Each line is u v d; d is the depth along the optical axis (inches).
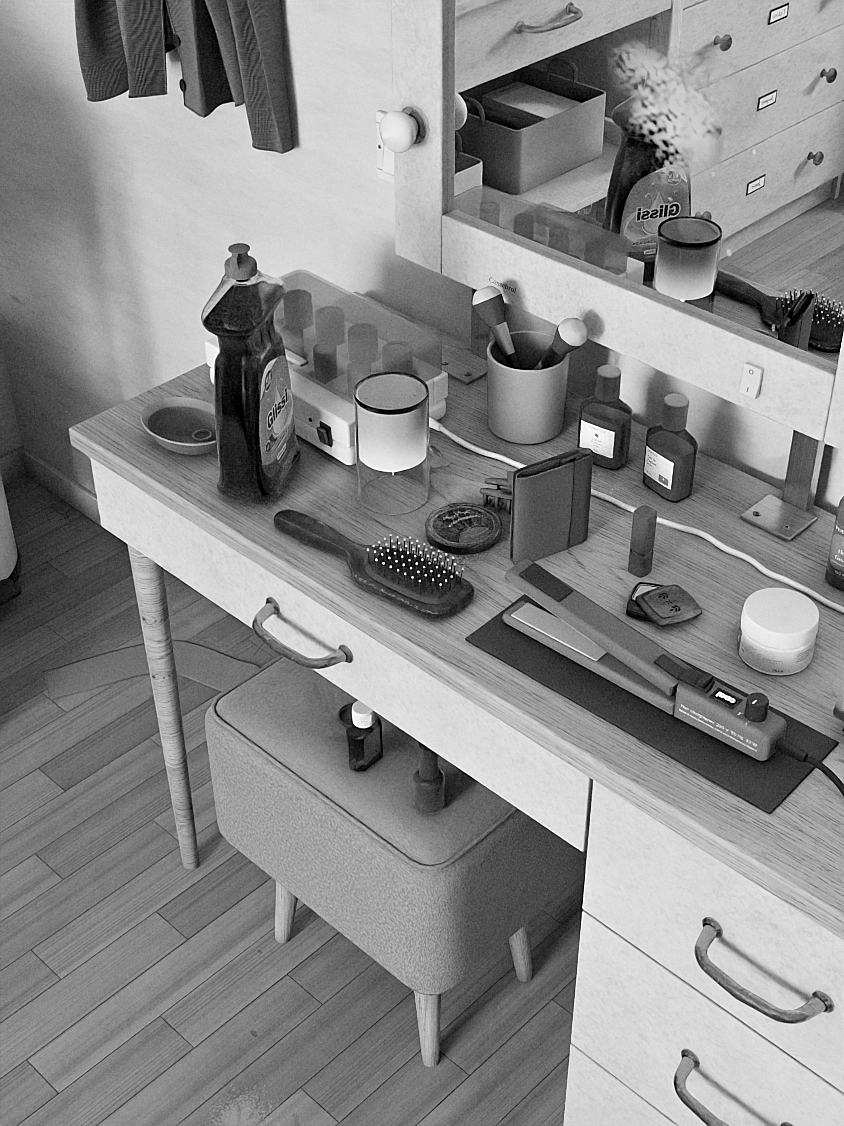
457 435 67.49
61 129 92.55
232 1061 76.78
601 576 59.57
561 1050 77.13
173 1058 76.94
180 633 102.74
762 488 64.13
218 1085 75.71
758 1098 54.84
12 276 105.45
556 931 82.98
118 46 80.22
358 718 66.33
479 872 66.33
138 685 98.72
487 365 65.98
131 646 101.64
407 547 61.13
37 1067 76.60
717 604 58.17
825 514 62.65
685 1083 55.87
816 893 47.17
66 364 105.68
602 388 63.29
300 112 76.24
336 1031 78.11
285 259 82.59
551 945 82.25
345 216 77.41
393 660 58.86
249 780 71.37
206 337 91.60
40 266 102.03
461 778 67.65
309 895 72.41
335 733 69.77
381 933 68.87
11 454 115.65
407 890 65.40
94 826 89.21
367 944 70.39
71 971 81.16
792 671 54.80
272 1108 74.69
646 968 56.14
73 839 88.44
